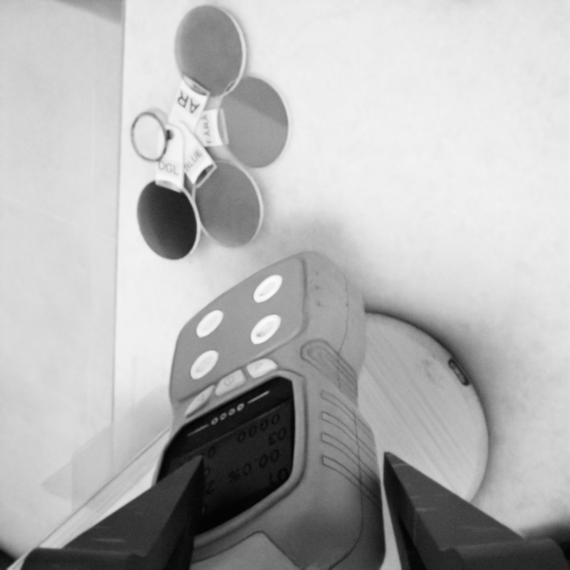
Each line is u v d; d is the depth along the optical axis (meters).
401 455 0.359
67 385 1.781
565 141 0.292
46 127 1.598
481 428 0.335
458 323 0.337
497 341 0.329
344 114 0.343
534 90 0.294
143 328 0.452
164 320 0.440
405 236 0.341
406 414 0.352
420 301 0.345
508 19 0.292
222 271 0.406
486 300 0.327
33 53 1.564
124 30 0.403
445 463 0.347
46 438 1.884
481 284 0.327
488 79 0.303
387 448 0.363
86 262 1.634
